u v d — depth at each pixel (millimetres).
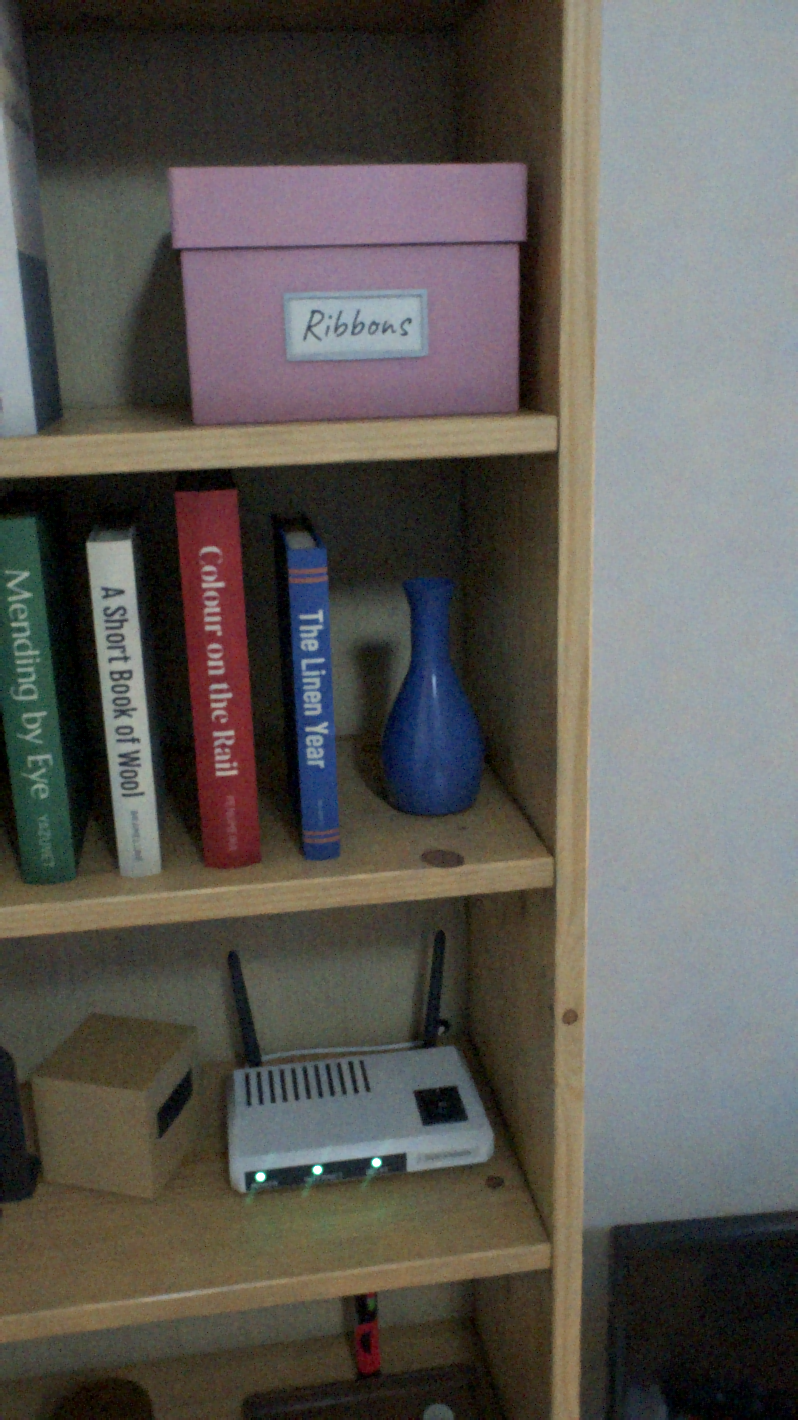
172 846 798
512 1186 905
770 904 1146
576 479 696
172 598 953
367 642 986
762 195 963
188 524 703
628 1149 1200
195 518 701
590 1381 1274
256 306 677
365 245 676
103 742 977
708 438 1012
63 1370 1138
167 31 844
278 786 896
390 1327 1180
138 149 862
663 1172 1214
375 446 677
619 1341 1071
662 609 1048
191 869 764
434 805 825
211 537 705
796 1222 1055
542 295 703
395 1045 1077
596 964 1136
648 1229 1051
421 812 829
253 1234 865
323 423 682
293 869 759
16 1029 1035
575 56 633
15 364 656
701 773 1097
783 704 1090
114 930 1023
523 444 689
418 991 1082
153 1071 898
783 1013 1182
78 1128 899
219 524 704
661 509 1023
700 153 948
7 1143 889
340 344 688
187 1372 1134
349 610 977
